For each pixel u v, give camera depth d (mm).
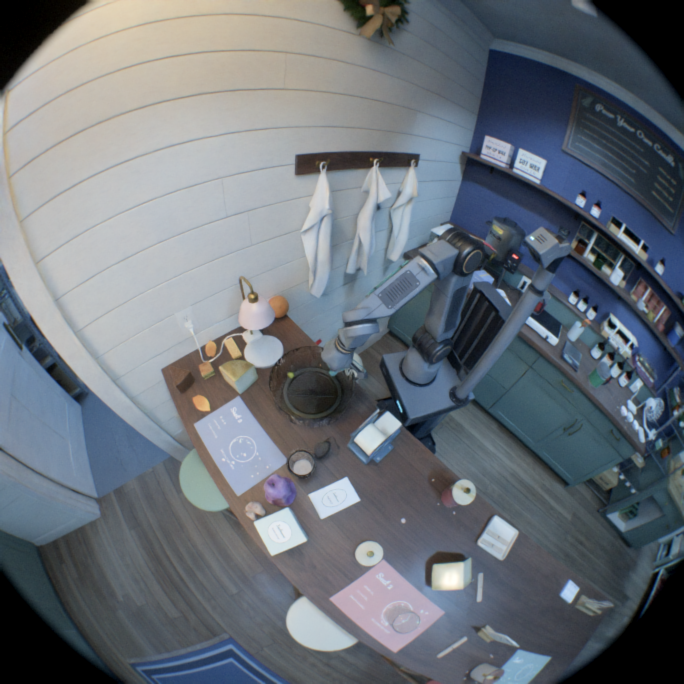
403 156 1094
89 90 185
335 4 353
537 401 1411
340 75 620
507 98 992
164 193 560
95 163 347
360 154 931
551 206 1220
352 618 402
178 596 760
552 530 1125
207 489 852
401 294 569
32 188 221
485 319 835
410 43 610
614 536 830
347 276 1454
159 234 626
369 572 513
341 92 680
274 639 687
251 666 476
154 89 326
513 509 1318
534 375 1366
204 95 435
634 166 543
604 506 1115
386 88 761
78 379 1554
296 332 1112
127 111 319
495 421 1845
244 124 580
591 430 1077
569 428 1229
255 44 386
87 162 326
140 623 459
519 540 539
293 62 499
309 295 1327
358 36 507
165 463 1393
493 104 1098
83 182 350
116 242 530
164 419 1069
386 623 387
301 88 591
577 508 1197
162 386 961
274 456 744
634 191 636
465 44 705
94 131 285
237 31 320
